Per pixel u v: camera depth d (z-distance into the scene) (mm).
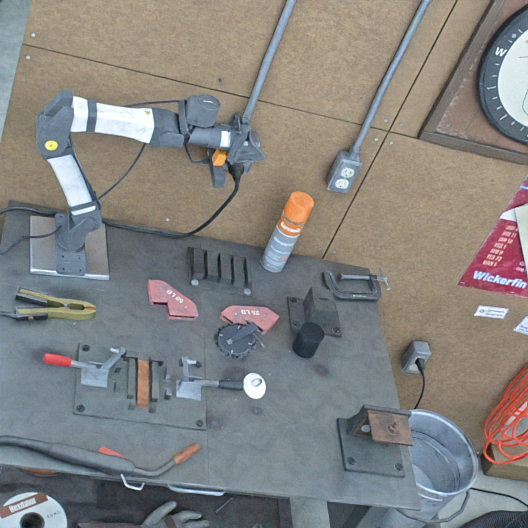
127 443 2065
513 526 3169
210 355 2329
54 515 2526
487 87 2429
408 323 3022
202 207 2618
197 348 2330
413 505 2212
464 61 2377
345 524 2380
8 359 2115
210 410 2207
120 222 2558
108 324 2288
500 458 3472
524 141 2550
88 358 2184
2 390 2052
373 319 2629
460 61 2381
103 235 2479
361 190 2642
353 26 2301
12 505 2505
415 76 2415
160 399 2170
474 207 2730
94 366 2127
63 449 1966
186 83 2356
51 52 2257
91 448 2025
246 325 2408
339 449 2256
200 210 2625
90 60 2285
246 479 2104
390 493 2214
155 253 2519
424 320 3021
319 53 2340
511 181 2681
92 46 2259
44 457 1971
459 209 2728
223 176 2292
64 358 2099
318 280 2667
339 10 2269
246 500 2832
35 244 2373
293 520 3081
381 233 2756
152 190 2561
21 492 2541
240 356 2350
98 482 2704
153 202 2588
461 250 2837
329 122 2479
